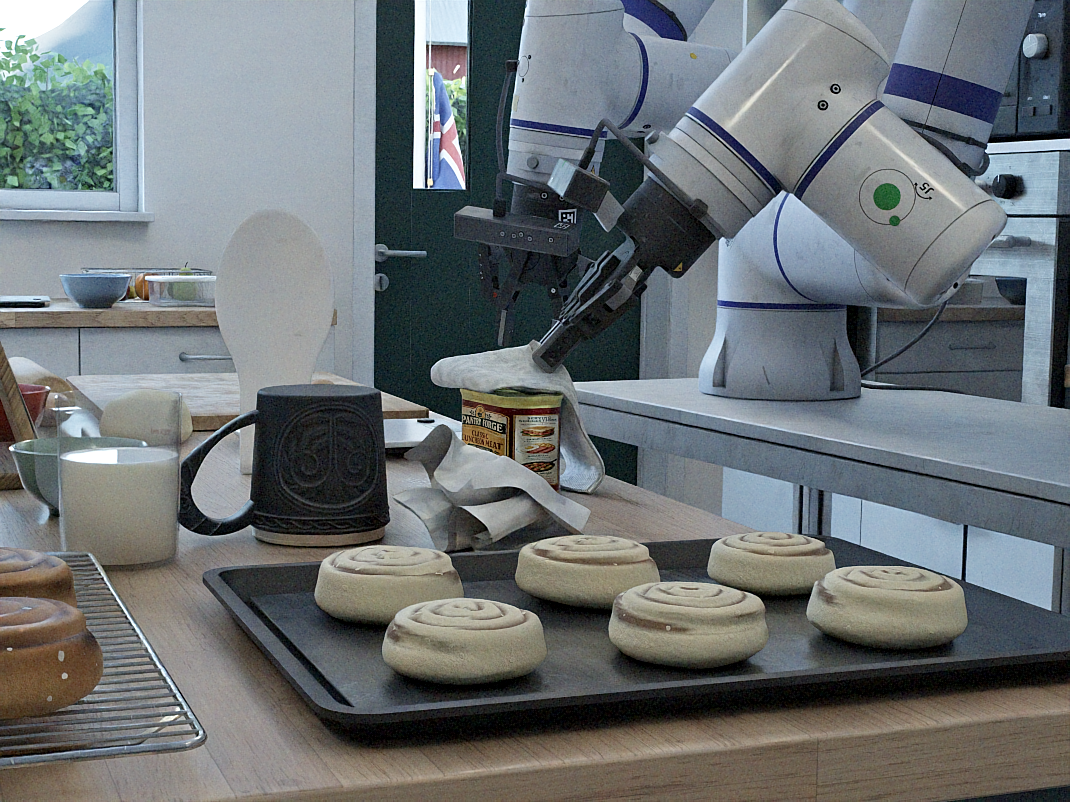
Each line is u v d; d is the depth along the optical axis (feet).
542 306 16.840
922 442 5.444
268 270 4.812
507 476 3.729
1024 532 4.759
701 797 2.396
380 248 16.171
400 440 5.178
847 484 5.453
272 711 2.531
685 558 3.587
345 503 3.782
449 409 16.602
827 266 6.281
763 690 2.578
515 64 5.692
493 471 3.737
